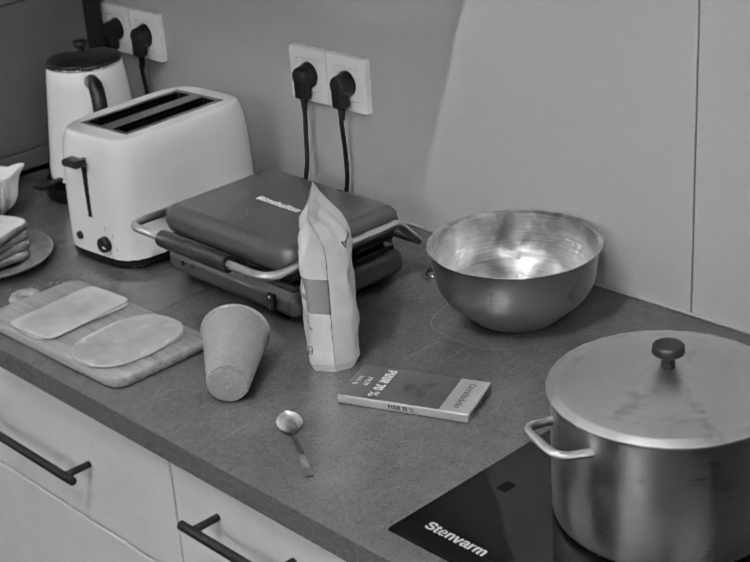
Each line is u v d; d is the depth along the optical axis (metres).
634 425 1.300
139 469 1.743
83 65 2.255
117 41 2.527
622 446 1.296
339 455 1.573
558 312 1.767
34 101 2.430
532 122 1.913
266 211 1.940
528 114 1.913
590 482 1.336
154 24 2.444
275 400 1.694
